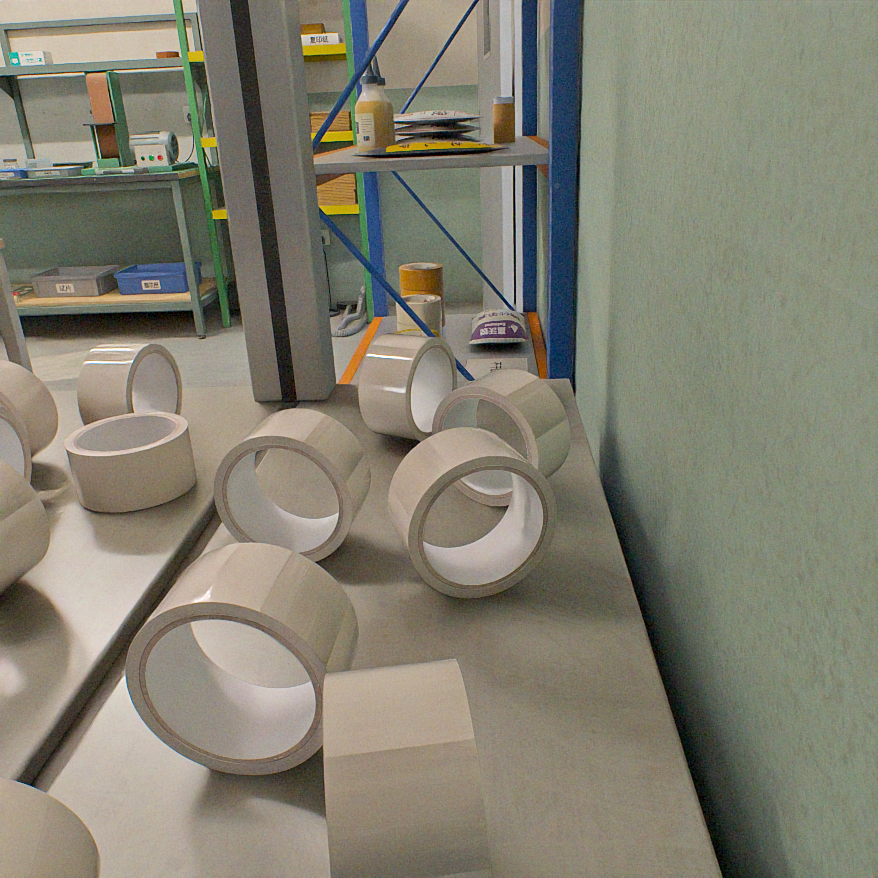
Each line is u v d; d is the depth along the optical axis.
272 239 0.760
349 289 4.729
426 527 0.562
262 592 0.330
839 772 0.276
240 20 0.687
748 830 0.379
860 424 0.255
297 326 0.793
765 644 0.350
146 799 0.345
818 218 0.284
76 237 4.698
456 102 4.292
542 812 0.329
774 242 0.329
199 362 3.777
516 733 0.372
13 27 4.232
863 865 0.259
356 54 1.782
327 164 1.070
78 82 4.345
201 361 3.792
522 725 0.376
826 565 0.283
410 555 0.451
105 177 3.865
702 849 0.309
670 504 0.533
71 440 0.618
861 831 0.260
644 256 0.606
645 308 0.606
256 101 0.712
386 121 1.239
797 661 0.313
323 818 0.331
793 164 0.307
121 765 0.364
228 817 0.334
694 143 0.453
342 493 0.495
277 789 0.347
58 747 0.393
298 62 0.727
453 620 0.457
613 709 0.384
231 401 0.837
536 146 1.266
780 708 0.333
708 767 0.449
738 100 0.372
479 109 4.054
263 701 0.387
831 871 0.284
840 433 0.270
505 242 3.242
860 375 0.254
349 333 4.095
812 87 0.287
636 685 0.399
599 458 0.888
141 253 4.714
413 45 4.194
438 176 4.447
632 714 0.380
